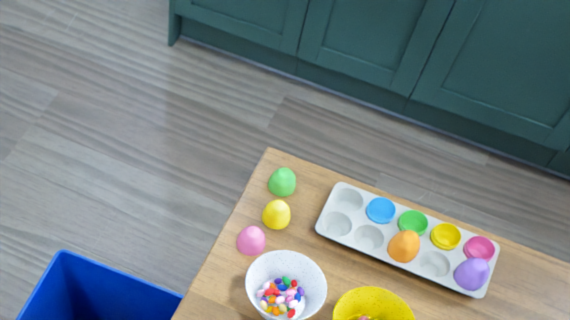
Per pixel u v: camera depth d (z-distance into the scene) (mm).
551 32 1822
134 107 2363
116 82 2415
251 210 1016
